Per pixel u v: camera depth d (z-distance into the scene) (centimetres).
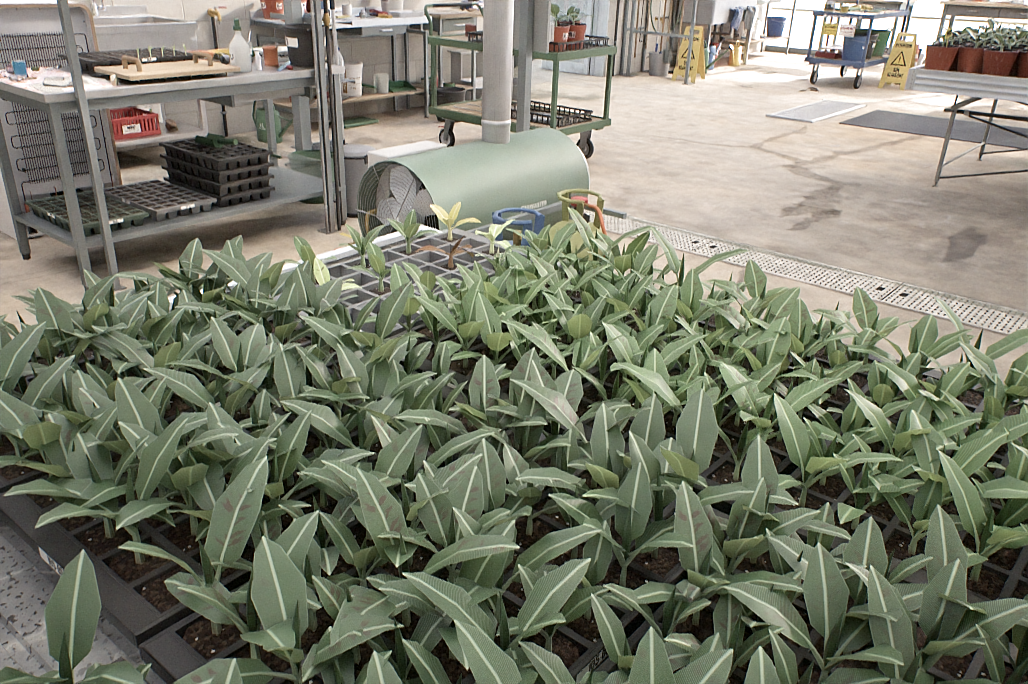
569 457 95.7
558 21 607.8
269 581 71.6
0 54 408.6
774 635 69.1
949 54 546.1
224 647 76.9
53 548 87.8
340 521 85.8
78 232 368.5
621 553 83.2
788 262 447.5
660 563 88.9
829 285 418.5
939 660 78.2
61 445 93.6
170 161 443.8
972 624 72.7
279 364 106.6
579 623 80.6
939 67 550.6
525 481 86.9
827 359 134.5
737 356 117.6
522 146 364.6
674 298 130.1
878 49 1042.5
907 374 113.2
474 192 333.3
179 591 75.1
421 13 736.6
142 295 124.9
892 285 421.0
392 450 90.5
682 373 125.6
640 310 141.1
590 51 588.6
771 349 119.2
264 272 129.6
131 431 89.3
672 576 86.6
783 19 1280.2
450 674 74.6
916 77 553.7
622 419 92.4
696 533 81.0
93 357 126.6
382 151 348.9
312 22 421.0
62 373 102.0
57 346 114.2
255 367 108.6
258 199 441.1
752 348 124.0
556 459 95.8
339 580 79.2
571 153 380.5
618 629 72.5
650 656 65.5
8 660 82.4
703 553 80.6
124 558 87.2
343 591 74.6
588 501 90.7
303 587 71.8
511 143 363.7
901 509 91.8
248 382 106.6
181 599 74.1
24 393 101.9
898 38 1008.7
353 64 711.9
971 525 87.4
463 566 76.1
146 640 76.9
